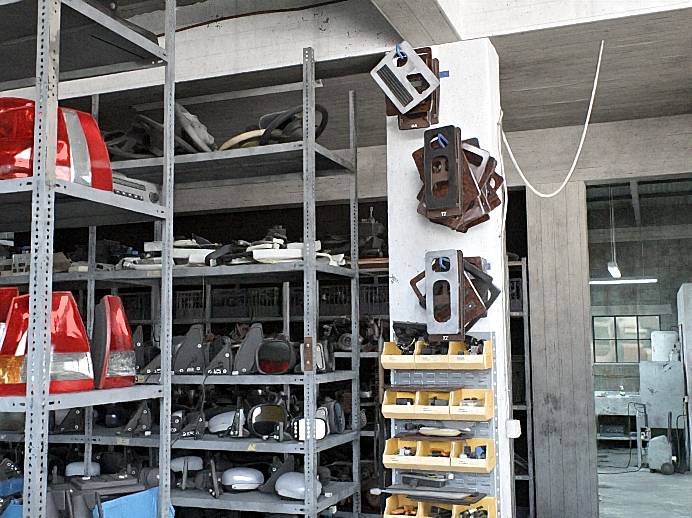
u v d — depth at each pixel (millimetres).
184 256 3859
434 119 3539
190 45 4205
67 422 4030
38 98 2199
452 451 3316
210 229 9052
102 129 6998
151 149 3941
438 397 3529
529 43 3704
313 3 3962
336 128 7042
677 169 6673
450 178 3163
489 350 3417
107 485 2568
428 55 3410
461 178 3183
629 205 14480
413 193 3686
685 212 14322
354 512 3998
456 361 3312
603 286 14714
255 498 3642
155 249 3875
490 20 3624
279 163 3989
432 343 3441
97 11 2418
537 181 7086
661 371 11810
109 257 4553
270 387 8125
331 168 4203
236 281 4359
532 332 6982
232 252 4065
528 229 7077
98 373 2445
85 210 2740
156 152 3927
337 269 3848
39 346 2120
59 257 4427
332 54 3898
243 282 4343
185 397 6923
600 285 14735
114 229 9532
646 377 11877
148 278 4188
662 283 14352
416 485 3378
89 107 4643
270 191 8048
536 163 7104
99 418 4478
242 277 4348
